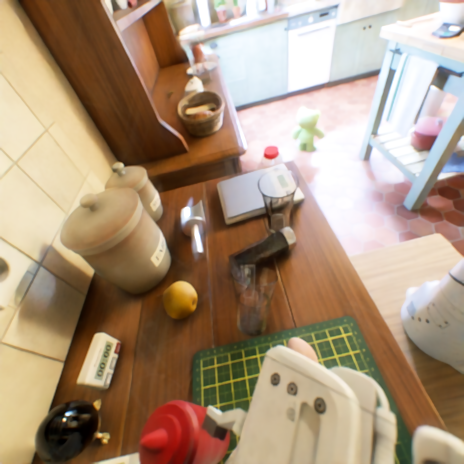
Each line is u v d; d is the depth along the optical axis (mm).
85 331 454
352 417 131
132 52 1142
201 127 830
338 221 1636
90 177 608
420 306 491
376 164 1955
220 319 421
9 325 341
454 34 1092
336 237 491
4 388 317
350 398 137
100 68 600
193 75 1420
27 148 437
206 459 225
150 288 483
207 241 553
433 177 1378
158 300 469
